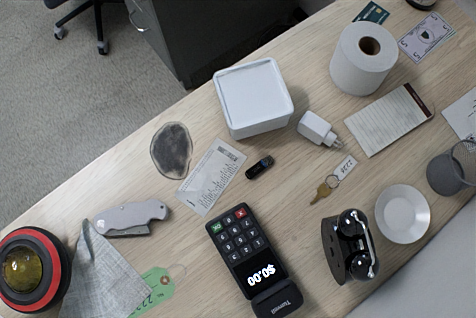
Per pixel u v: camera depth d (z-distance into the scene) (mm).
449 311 341
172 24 1253
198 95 721
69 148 1690
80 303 616
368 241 467
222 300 613
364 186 657
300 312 601
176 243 643
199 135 698
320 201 653
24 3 1971
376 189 655
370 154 665
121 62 1807
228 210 629
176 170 680
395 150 673
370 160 670
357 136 676
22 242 578
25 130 1729
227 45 1607
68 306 610
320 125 643
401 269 608
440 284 422
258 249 606
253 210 654
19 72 1829
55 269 565
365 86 665
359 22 643
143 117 1716
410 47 733
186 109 714
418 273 523
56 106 1756
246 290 587
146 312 611
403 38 740
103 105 1744
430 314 370
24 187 1645
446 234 582
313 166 672
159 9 1146
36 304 549
